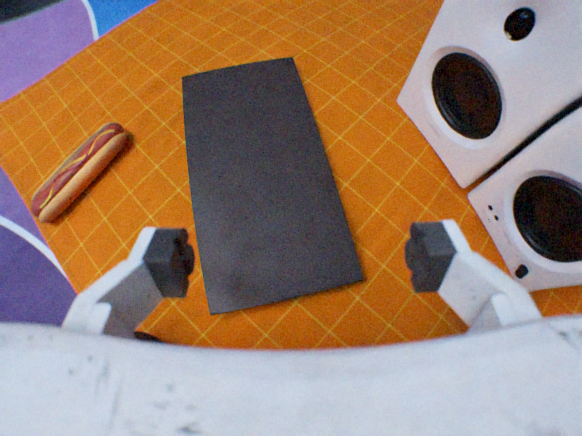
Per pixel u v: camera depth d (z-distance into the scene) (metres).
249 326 0.268
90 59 0.373
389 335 0.271
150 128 0.332
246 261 0.270
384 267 0.293
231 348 0.261
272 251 0.274
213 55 0.375
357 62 0.382
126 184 0.307
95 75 0.361
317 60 0.379
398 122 0.352
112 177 0.309
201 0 0.424
